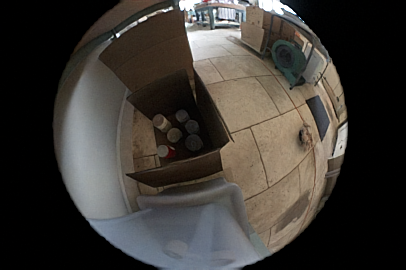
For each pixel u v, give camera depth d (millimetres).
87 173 143
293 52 314
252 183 393
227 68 725
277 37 442
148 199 172
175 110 576
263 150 449
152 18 152
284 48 389
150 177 236
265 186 367
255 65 721
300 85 530
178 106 553
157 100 447
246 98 585
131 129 614
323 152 262
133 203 332
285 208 245
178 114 506
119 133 472
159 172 224
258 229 232
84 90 181
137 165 510
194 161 220
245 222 121
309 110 459
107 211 127
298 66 363
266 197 336
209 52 882
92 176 168
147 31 210
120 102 541
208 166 256
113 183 287
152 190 370
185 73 367
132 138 591
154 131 575
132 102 382
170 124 560
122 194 306
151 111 495
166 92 429
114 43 163
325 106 390
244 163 443
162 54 367
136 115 665
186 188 293
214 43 1003
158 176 241
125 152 480
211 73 717
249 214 314
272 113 519
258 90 600
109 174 290
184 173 262
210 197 165
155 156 521
